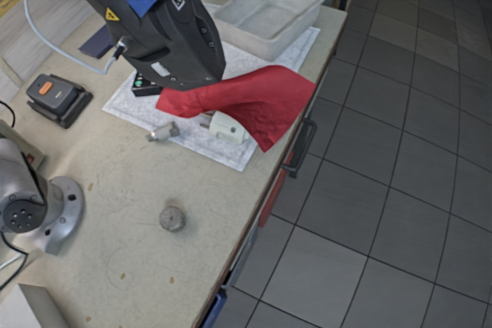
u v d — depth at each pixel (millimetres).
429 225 1053
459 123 1270
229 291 1018
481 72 1431
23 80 505
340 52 1544
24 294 251
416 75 1435
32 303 252
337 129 1305
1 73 445
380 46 1557
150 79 292
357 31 1632
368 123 1308
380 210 1109
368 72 1460
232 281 877
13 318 235
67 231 329
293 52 452
